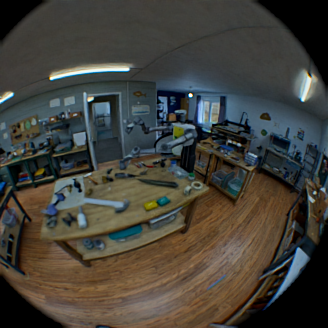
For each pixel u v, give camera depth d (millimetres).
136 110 3322
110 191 1085
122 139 3469
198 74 2028
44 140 2396
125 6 289
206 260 997
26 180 2004
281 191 1739
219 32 482
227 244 1133
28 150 1991
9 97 916
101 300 498
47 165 2411
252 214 1484
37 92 1678
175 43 888
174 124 1607
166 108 5576
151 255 1160
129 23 518
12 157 1705
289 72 383
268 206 1507
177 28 587
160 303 537
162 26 577
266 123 2519
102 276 819
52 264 721
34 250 760
